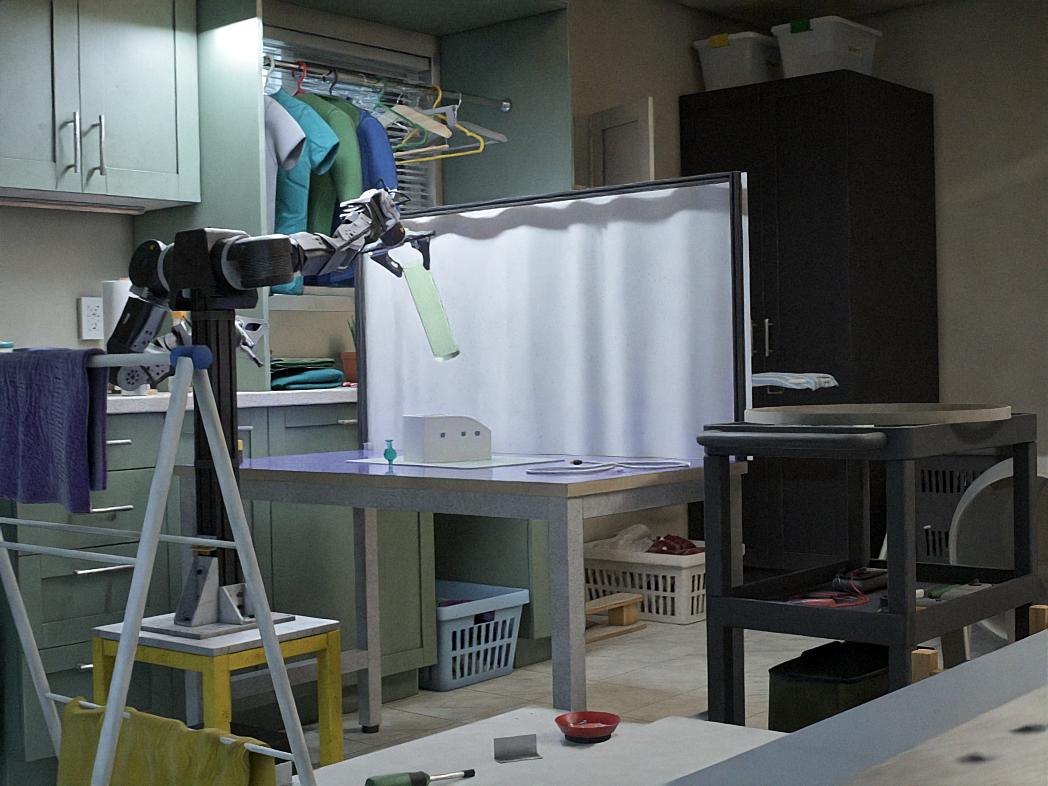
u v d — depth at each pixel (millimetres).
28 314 3853
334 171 4018
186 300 2839
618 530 5834
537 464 3118
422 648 4142
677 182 3157
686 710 3972
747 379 3101
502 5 4631
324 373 3906
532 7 4667
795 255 5827
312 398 3800
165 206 3938
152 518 1329
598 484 2681
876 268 5833
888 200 5918
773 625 2707
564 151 4702
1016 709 299
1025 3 5968
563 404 3434
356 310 3825
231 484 1419
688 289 3171
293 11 4554
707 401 3155
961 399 6212
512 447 3518
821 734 295
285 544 3760
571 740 2302
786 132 5836
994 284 6099
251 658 2633
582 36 5670
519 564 4549
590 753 2138
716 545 2792
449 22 4846
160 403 3439
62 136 3563
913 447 2541
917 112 6129
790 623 2683
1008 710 298
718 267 3130
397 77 4940
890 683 2559
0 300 3791
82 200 3750
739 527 3074
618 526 5834
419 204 5079
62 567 3264
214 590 2758
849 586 3045
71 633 3281
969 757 267
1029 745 271
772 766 273
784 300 5867
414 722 3908
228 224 3811
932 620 2597
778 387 5889
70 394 1491
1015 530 2992
